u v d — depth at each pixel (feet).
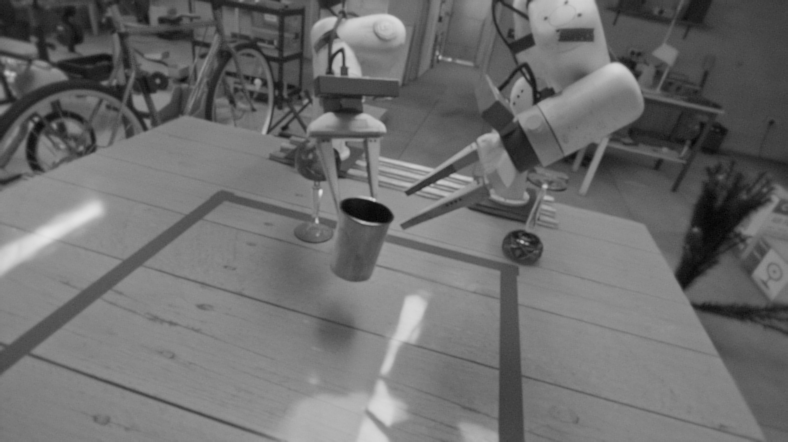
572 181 11.477
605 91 1.566
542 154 1.690
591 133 1.634
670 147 12.270
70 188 2.945
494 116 1.545
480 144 1.917
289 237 2.846
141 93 5.264
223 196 3.165
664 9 14.970
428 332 2.288
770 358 6.412
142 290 2.227
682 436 1.951
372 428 1.763
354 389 1.912
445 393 1.968
